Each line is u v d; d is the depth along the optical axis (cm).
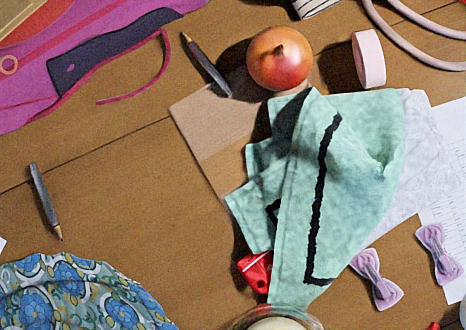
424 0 90.9
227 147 89.8
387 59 90.6
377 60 83.8
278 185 86.1
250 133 89.9
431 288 89.6
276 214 87.0
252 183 88.5
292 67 83.8
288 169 85.2
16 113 86.6
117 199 89.9
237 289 89.6
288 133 86.2
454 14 90.8
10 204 89.9
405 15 90.0
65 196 90.0
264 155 87.5
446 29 89.7
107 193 90.0
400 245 89.8
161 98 90.4
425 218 89.9
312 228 85.2
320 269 86.5
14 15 76.1
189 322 89.4
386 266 89.7
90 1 81.7
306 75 85.8
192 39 90.7
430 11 91.2
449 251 89.7
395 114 84.4
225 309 89.5
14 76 83.1
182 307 89.5
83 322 88.8
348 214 84.1
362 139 85.5
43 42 81.8
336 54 90.6
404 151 83.4
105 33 84.6
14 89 84.3
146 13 85.3
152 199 89.9
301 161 84.2
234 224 89.5
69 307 88.9
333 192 83.4
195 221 89.9
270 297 87.6
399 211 87.2
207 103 90.0
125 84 90.5
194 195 90.0
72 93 88.5
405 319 89.5
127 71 90.5
